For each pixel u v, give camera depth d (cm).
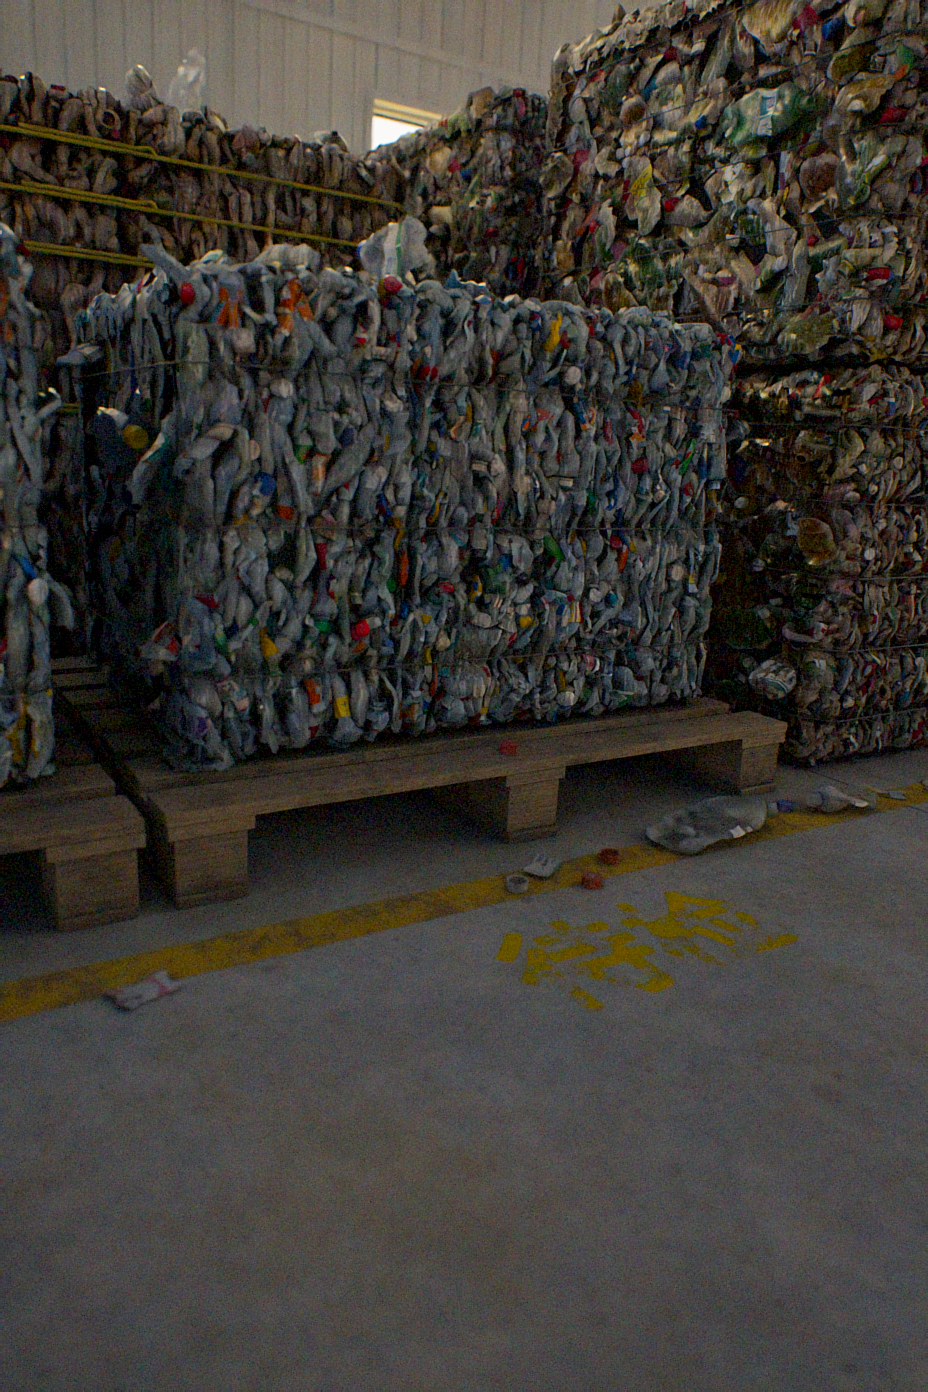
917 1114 98.2
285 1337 70.2
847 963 127.5
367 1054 103.2
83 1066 98.9
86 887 125.2
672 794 188.7
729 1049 107.5
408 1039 106.2
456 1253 78.3
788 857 161.2
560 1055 104.8
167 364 136.0
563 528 166.3
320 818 167.4
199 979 115.8
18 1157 86.1
